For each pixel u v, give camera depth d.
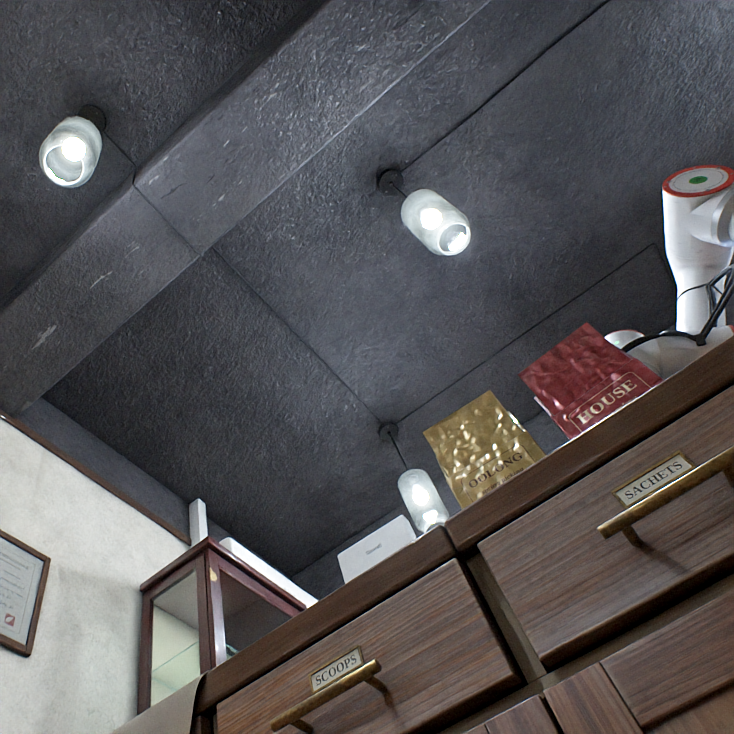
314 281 2.571
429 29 1.889
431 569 0.666
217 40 2.050
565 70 2.251
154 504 2.885
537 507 0.627
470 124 2.310
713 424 0.563
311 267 2.535
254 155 2.020
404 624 0.643
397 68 1.937
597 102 2.329
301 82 1.921
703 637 0.468
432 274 2.627
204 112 2.000
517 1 2.107
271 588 2.483
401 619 0.649
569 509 0.603
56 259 2.124
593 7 2.149
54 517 2.290
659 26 2.211
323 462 3.116
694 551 0.509
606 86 2.302
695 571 0.499
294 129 1.993
